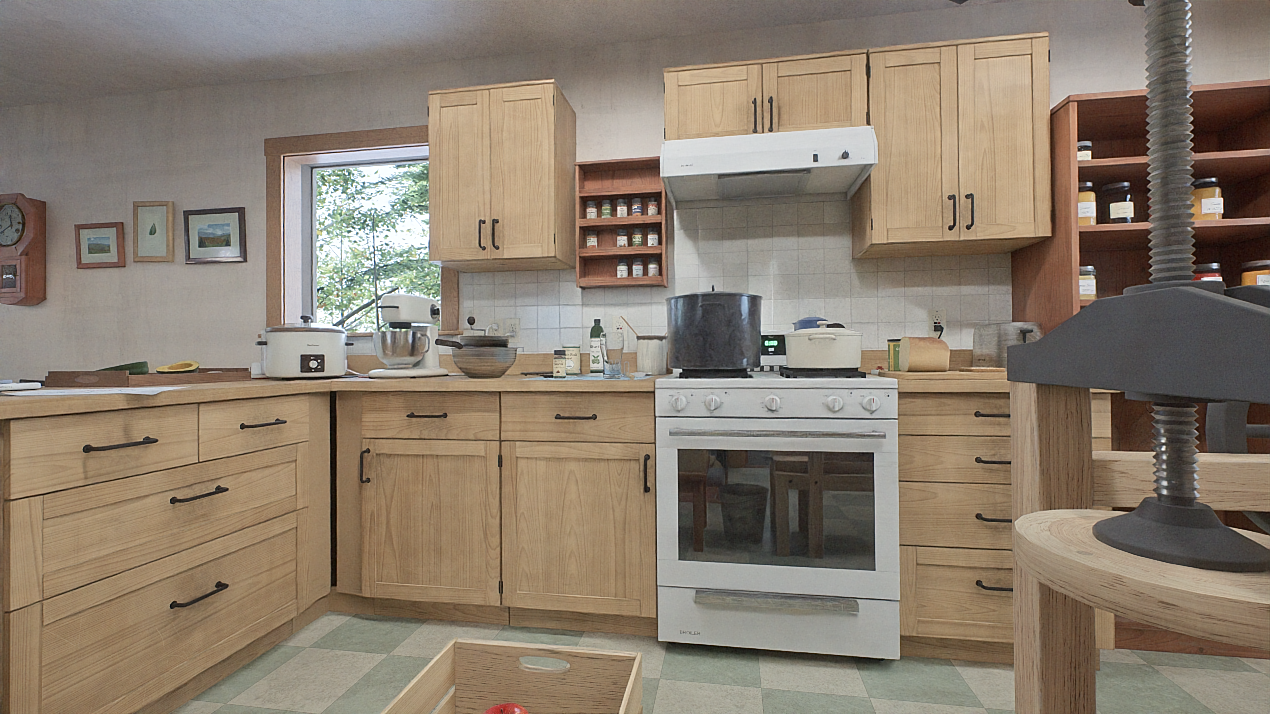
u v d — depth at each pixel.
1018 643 0.716
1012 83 1.927
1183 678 1.634
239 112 2.814
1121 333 0.520
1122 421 2.131
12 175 3.054
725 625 1.745
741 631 1.736
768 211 2.365
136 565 1.366
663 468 1.778
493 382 1.898
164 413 1.437
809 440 1.703
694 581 1.758
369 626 1.993
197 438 1.525
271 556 1.775
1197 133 2.090
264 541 1.749
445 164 2.282
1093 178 1.940
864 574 1.673
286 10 2.238
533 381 1.874
